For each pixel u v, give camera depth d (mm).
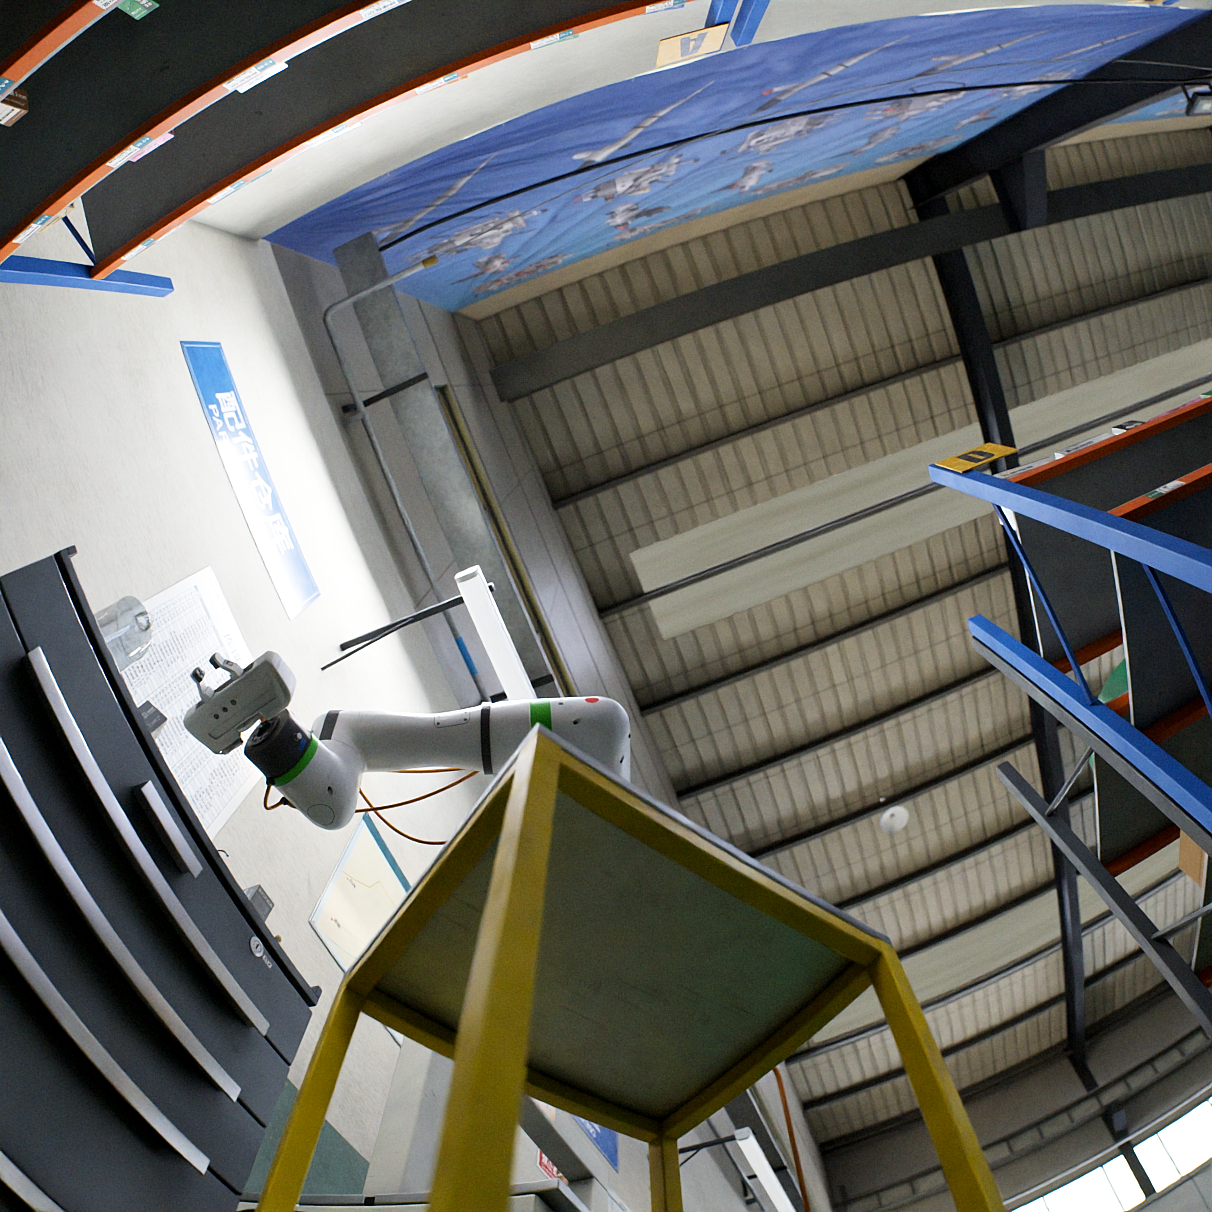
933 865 11089
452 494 3578
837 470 9310
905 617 10014
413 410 3480
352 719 1257
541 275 6901
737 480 9308
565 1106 760
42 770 630
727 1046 765
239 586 1986
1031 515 1324
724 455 9199
